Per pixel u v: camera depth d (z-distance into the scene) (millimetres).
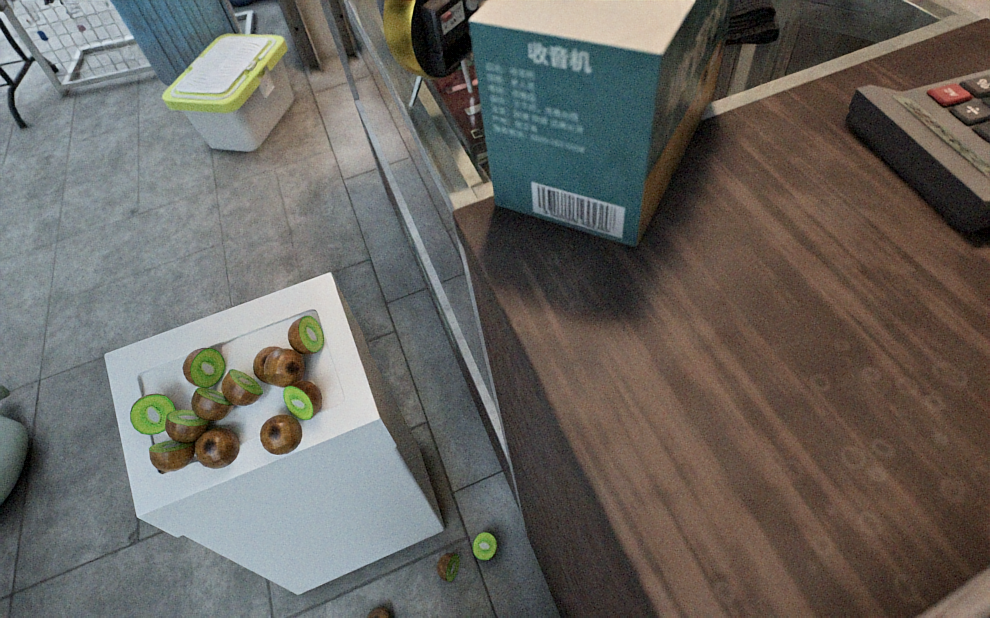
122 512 1371
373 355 1564
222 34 2288
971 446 312
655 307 387
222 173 2115
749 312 377
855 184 435
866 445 318
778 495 307
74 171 2221
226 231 1924
